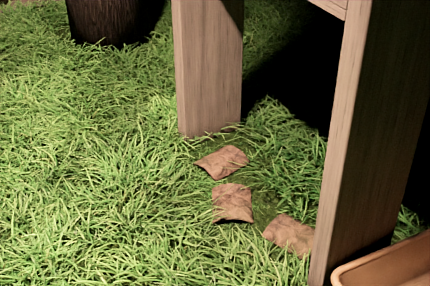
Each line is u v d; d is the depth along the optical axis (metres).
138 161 1.516
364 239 1.114
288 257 1.242
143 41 2.038
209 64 1.449
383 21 0.800
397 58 0.862
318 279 1.131
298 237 1.268
